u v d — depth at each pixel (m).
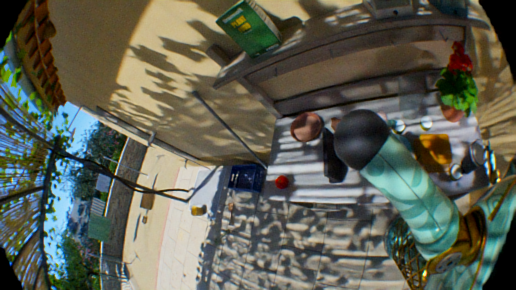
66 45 0.488
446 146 0.307
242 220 1.905
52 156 1.086
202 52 0.673
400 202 0.130
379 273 0.810
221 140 1.618
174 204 3.052
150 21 0.500
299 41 0.414
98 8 0.351
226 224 2.028
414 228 0.119
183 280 2.051
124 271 3.767
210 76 0.823
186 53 0.684
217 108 1.105
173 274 2.249
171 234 2.737
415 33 0.285
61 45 0.465
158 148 2.429
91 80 0.906
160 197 3.627
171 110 1.231
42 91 0.643
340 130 0.169
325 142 0.603
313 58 0.569
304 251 1.315
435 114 0.410
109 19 0.437
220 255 1.863
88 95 1.144
